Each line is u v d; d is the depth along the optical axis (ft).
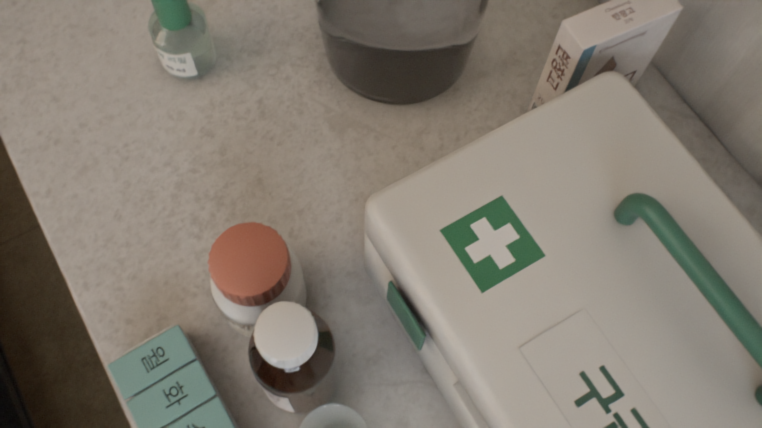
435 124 1.735
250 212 1.634
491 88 1.779
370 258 1.453
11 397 3.158
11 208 4.319
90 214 1.623
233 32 1.828
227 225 1.620
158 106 1.738
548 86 1.597
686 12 1.650
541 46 1.832
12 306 4.084
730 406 1.161
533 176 1.316
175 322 1.531
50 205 1.630
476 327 1.203
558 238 1.270
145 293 1.554
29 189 1.644
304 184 1.665
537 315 1.214
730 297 1.132
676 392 1.168
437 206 1.289
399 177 1.677
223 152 1.693
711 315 1.221
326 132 1.720
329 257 1.596
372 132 1.723
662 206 1.197
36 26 1.821
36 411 3.862
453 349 1.201
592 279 1.241
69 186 1.649
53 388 3.911
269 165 1.682
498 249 1.257
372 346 1.520
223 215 1.630
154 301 1.548
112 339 1.513
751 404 1.163
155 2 1.554
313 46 1.816
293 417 1.459
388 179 1.675
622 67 1.577
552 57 1.531
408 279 1.248
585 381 1.171
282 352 1.141
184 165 1.677
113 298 1.548
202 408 1.381
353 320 1.541
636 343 1.199
